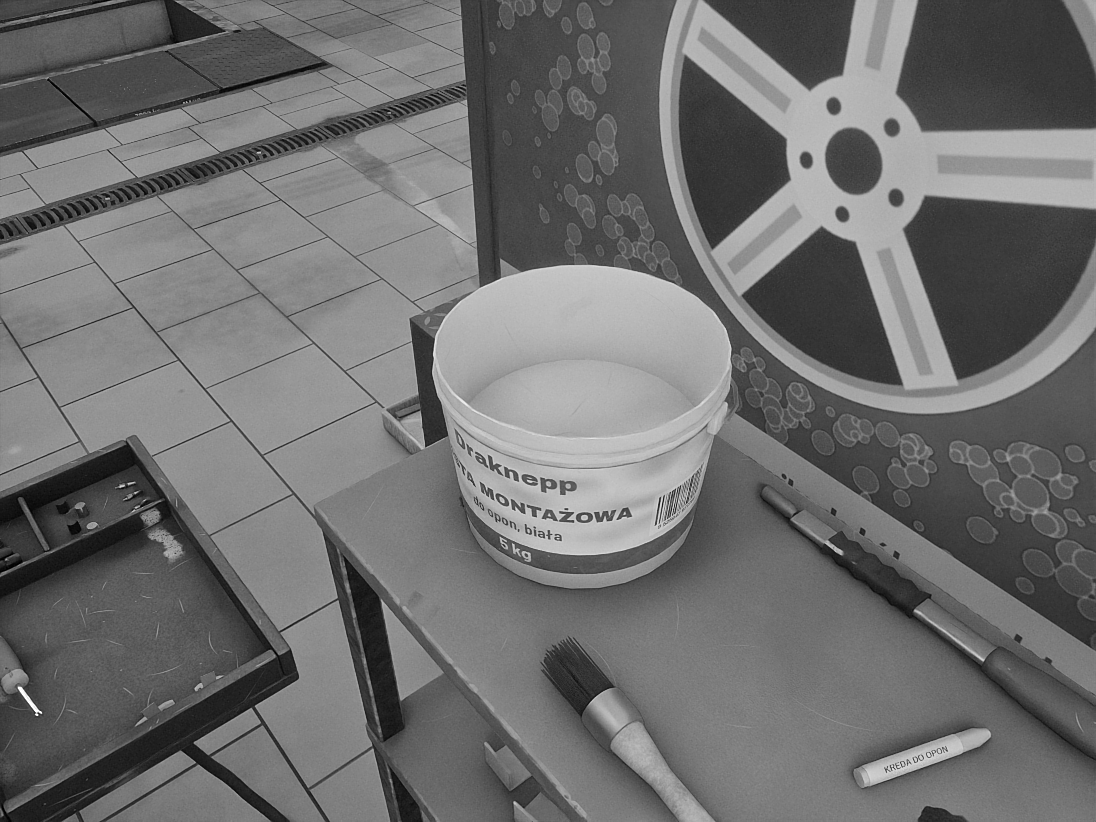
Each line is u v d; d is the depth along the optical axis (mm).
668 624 689
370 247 2696
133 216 2860
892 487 871
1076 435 704
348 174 3053
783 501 764
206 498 1934
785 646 672
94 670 786
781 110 795
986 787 590
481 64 1104
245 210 2878
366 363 2276
